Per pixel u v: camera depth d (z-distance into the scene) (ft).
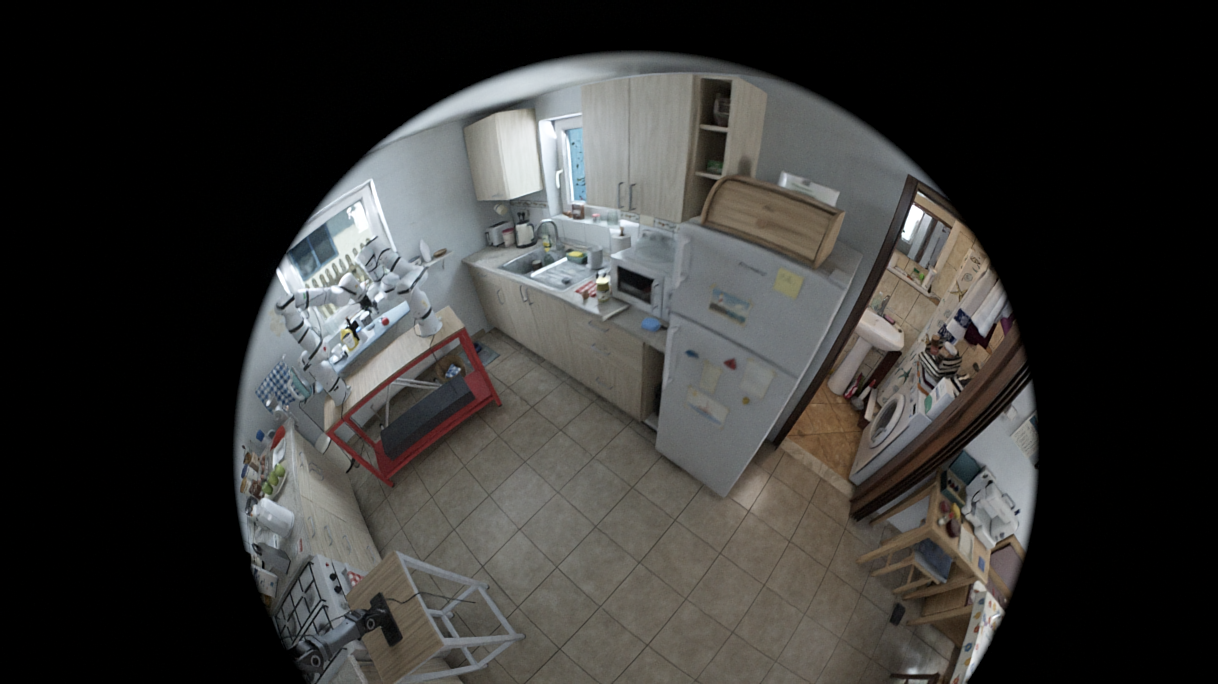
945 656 3.583
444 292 6.822
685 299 3.289
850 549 5.406
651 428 6.923
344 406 4.112
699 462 5.646
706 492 6.152
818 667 4.186
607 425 6.986
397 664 2.015
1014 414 1.952
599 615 4.896
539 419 7.068
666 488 6.195
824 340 4.242
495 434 6.842
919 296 4.683
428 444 6.217
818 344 2.547
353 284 3.347
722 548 5.545
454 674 3.155
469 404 6.703
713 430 4.701
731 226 2.342
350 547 3.753
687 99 1.830
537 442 6.734
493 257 6.358
